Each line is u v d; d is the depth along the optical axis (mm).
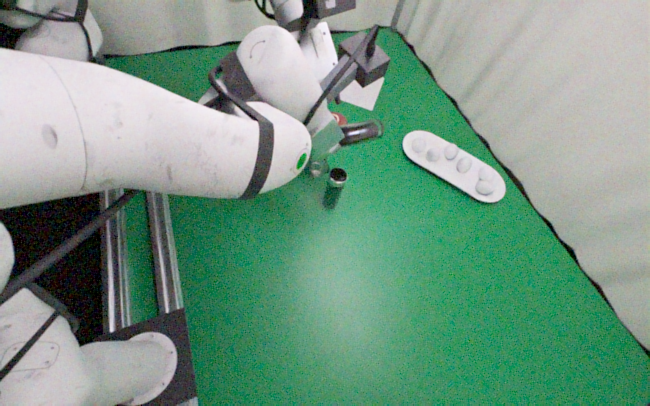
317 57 476
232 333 622
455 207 856
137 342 484
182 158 188
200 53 1050
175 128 180
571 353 690
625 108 643
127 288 626
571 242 830
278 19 459
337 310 672
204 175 201
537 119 817
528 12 770
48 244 1344
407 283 724
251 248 719
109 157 160
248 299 659
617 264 723
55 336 312
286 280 691
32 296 320
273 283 684
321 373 606
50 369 288
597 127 701
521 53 816
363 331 656
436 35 1093
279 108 318
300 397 581
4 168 123
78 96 144
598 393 654
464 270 761
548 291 761
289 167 269
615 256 726
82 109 144
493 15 854
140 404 509
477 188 860
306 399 581
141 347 471
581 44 683
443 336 673
